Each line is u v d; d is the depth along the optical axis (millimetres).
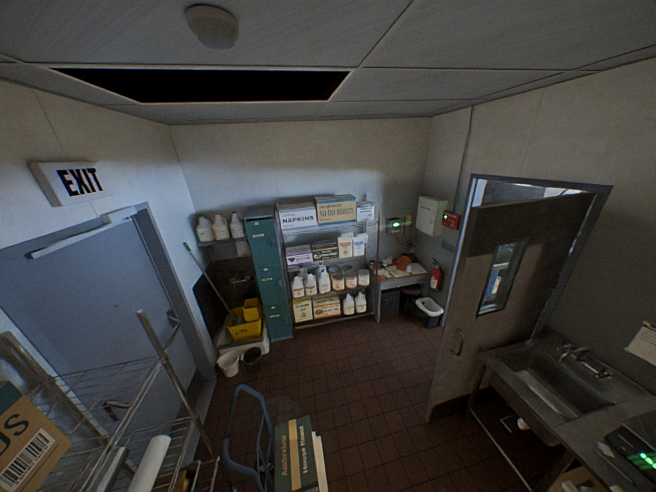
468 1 543
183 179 2199
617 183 1174
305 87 1160
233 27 546
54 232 943
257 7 520
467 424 1836
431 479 1545
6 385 501
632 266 1159
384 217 2912
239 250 2642
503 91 1489
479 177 2001
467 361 1618
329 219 2360
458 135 2181
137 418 1392
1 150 804
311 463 1191
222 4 503
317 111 1819
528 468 1568
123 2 479
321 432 1841
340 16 573
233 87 1091
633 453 981
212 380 2326
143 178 1584
